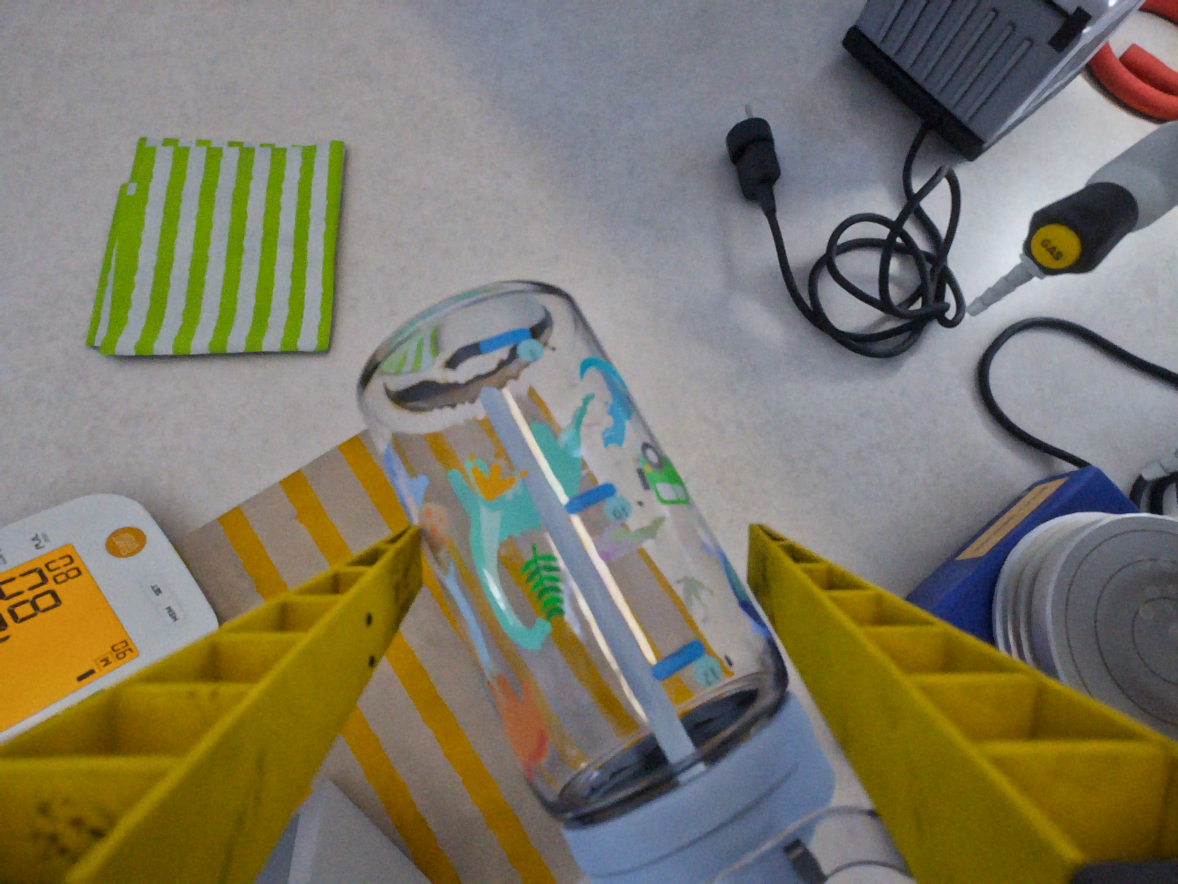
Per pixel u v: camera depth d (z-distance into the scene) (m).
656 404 0.468
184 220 0.474
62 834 0.074
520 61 0.542
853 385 0.484
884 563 0.448
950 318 0.506
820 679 0.121
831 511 0.456
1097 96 0.581
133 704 0.088
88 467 0.425
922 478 0.468
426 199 0.499
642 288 0.493
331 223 0.476
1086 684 0.332
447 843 0.381
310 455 0.438
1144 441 0.490
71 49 0.511
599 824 0.145
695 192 0.520
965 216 0.534
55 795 0.073
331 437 0.443
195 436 0.436
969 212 0.535
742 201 0.521
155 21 0.524
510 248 0.493
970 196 0.540
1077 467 0.469
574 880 0.381
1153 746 0.077
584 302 0.486
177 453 0.432
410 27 0.543
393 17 0.544
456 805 0.387
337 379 0.454
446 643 0.411
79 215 0.473
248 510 0.424
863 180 0.536
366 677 0.129
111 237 0.468
